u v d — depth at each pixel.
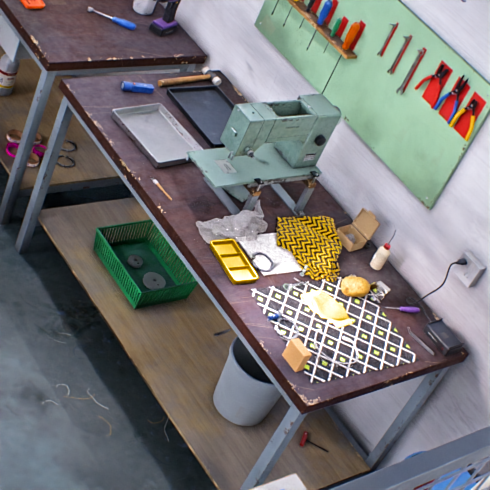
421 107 3.658
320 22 3.915
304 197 3.831
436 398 3.815
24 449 3.741
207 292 3.500
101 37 4.297
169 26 4.477
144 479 3.841
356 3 3.816
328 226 3.831
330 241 3.773
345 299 3.614
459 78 3.515
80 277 4.198
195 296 4.364
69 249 4.294
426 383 3.734
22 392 3.928
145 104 4.049
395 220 3.850
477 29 3.450
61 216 4.424
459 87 3.498
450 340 3.602
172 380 3.973
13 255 4.445
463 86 3.487
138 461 3.892
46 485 3.662
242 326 3.354
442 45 3.548
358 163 3.949
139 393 4.141
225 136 3.551
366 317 3.583
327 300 3.538
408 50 3.665
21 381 3.965
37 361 4.067
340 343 3.436
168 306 4.262
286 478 2.866
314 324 3.459
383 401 4.020
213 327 4.268
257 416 3.905
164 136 3.930
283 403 4.096
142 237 4.475
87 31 4.292
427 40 3.594
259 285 3.507
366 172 3.925
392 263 3.890
